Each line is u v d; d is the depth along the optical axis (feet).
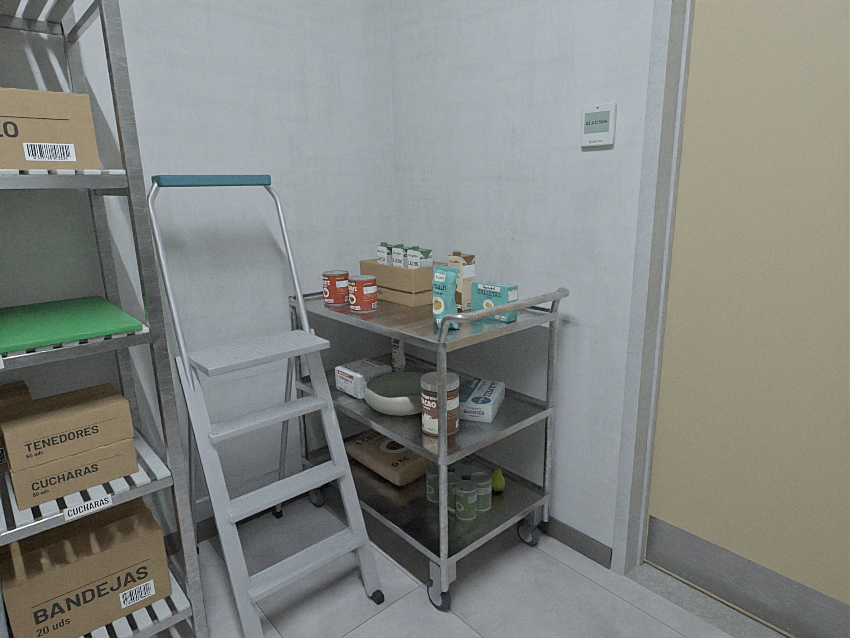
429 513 6.102
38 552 4.665
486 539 5.640
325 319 7.519
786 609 5.174
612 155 5.320
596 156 5.450
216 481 5.037
